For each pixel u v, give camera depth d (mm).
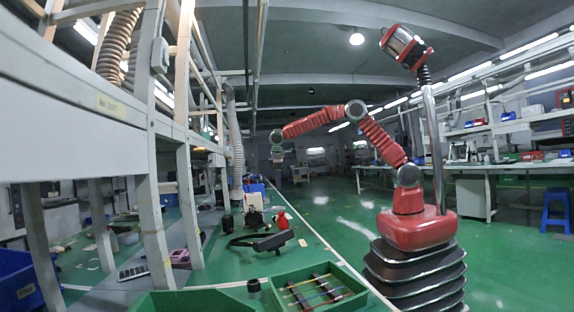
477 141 5225
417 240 794
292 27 3587
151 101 429
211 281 577
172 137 573
